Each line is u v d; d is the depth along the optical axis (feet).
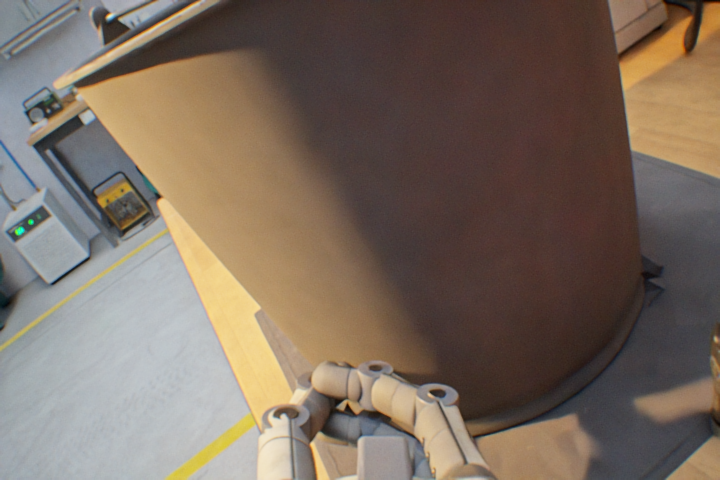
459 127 0.664
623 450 0.881
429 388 0.737
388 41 0.593
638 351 1.015
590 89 0.757
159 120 0.692
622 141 0.881
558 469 0.910
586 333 0.943
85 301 10.528
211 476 5.403
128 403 7.085
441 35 0.605
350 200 0.703
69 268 12.185
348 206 0.709
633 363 1.000
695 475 0.791
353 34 0.583
